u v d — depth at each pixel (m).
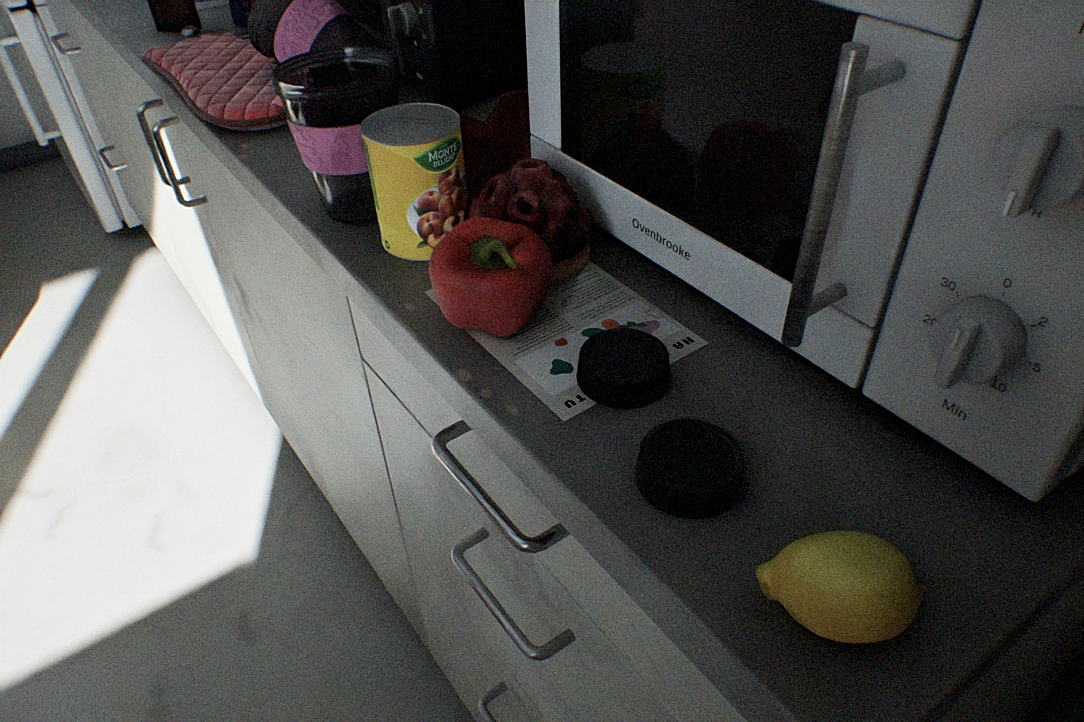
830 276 0.468
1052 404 0.386
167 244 1.937
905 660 0.370
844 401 0.504
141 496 1.645
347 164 0.645
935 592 0.397
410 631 1.388
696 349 0.547
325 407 1.113
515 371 0.535
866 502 0.442
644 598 0.426
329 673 1.334
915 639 0.378
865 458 0.466
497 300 0.515
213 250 1.373
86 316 2.137
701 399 0.509
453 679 1.150
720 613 0.392
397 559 1.130
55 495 1.655
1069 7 0.313
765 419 0.494
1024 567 0.406
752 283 0.525
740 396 0.510
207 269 1.532
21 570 1.513
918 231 0.408
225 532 1.567
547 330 0.568
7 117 2.745
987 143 0.361
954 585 0.400
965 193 0.379
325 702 1.295
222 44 0.983
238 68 0.917
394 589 1.255
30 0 2.060
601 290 0.604
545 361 0.542
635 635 0.534
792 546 0.375
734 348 0.547
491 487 0.657
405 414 0.784
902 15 0.370
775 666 0.370
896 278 0.433
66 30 1.858
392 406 0.812
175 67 0.935
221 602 1.445
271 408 1.586
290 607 1.433
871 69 0.373
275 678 1.330
